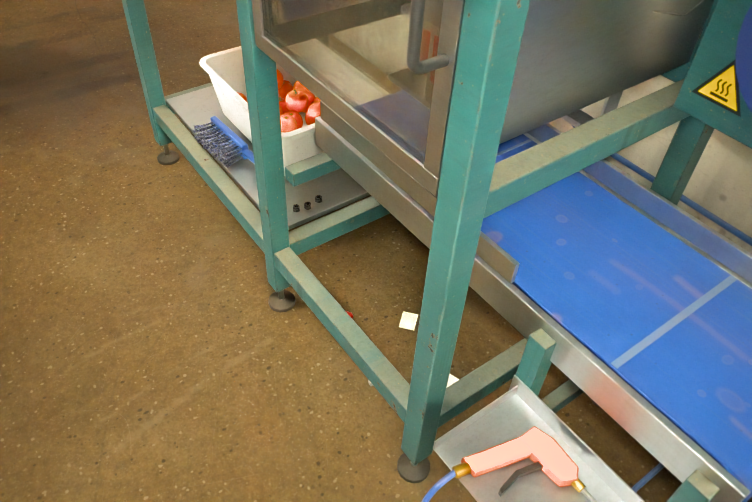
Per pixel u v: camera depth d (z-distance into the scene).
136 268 1.447
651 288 0.861
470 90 0.577
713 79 0.762
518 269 0.877
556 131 1.056
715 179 1.297
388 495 1.089
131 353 1.279
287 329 1.338
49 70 2.065
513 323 0.876
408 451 1.061
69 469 1.098
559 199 0.991
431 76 0.917
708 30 0.744
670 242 0.929
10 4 2.409
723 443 0.695
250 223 1.306
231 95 1.376
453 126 0.618
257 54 0.954
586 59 0.746
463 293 0.783
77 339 1.298
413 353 1.307
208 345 1.301
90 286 1.402
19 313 1.340
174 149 1.779
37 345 1.283
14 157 1.726
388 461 1.134
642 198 0.965
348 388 1.240
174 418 1.178
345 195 1.364
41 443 1.131
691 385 0.749
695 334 0.806
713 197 1.317
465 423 0.842
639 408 0.734
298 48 1.615
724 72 0.748
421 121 1.134
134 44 1.494
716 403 0.732
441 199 0.685
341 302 1.398
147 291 1.399
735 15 0.712
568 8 0.666
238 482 1.095
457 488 1.102
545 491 0.794
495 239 0.919
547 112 0.764
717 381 0.755
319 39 1.785
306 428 1.174
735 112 0.756
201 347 1.296
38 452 1.118
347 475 1.112
